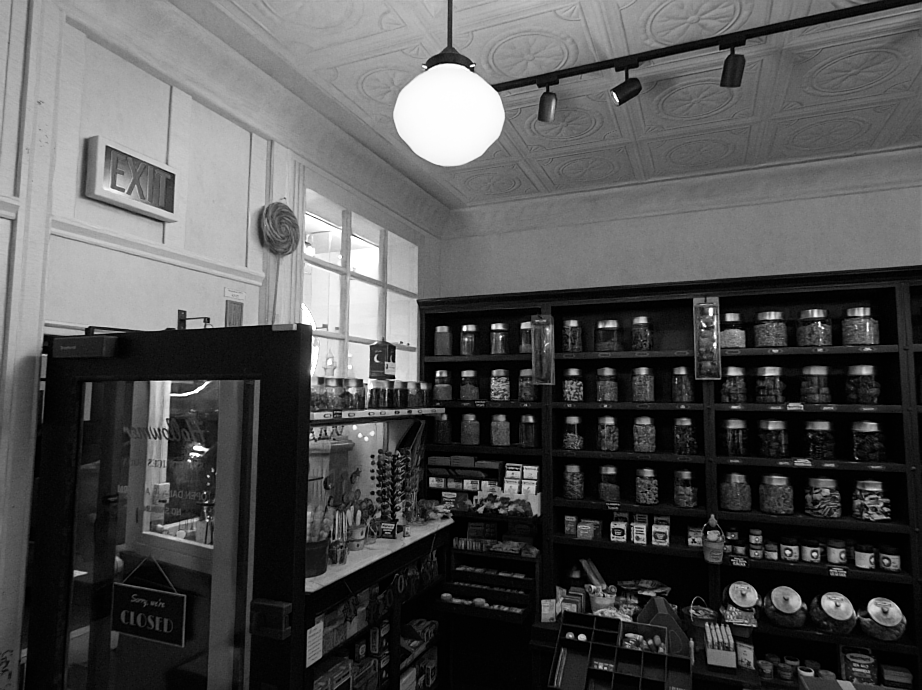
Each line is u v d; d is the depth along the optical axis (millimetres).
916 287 2936
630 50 2234
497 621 3508
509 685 3448
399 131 1540
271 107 2548
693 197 3602
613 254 3806
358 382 2945
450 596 3393
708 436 3200
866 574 2872
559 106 2666
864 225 3270
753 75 2403
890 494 3094
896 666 2889
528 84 2429
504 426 3714
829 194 3337
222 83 2314
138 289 2040
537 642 3058
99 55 1931
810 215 3379
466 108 1421
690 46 2162
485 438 4039
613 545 3351
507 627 3481
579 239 3904
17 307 1619
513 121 2816
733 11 2004
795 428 3312
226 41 2186
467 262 4214
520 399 3681
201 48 2156
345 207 3172
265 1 1967
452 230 4252
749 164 3310
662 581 3519
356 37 2162
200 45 2146
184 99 2231
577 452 3476
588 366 3801
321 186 2975
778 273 3419
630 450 3525
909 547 2826
